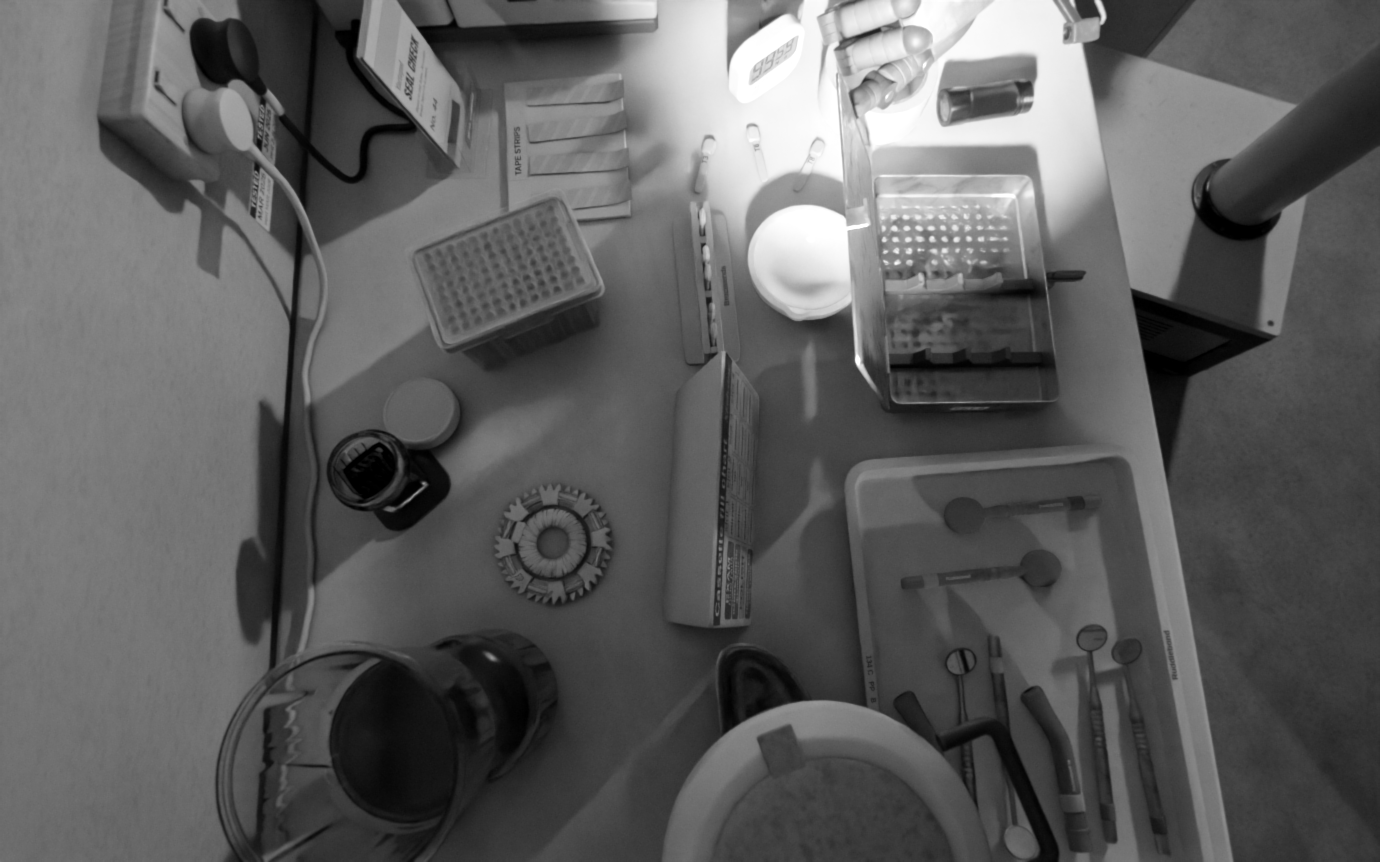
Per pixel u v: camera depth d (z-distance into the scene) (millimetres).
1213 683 1447
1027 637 608
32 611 388
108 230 454
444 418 633
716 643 611
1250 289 1299
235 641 562
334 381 658
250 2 623
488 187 697
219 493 552
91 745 421
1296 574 1491
